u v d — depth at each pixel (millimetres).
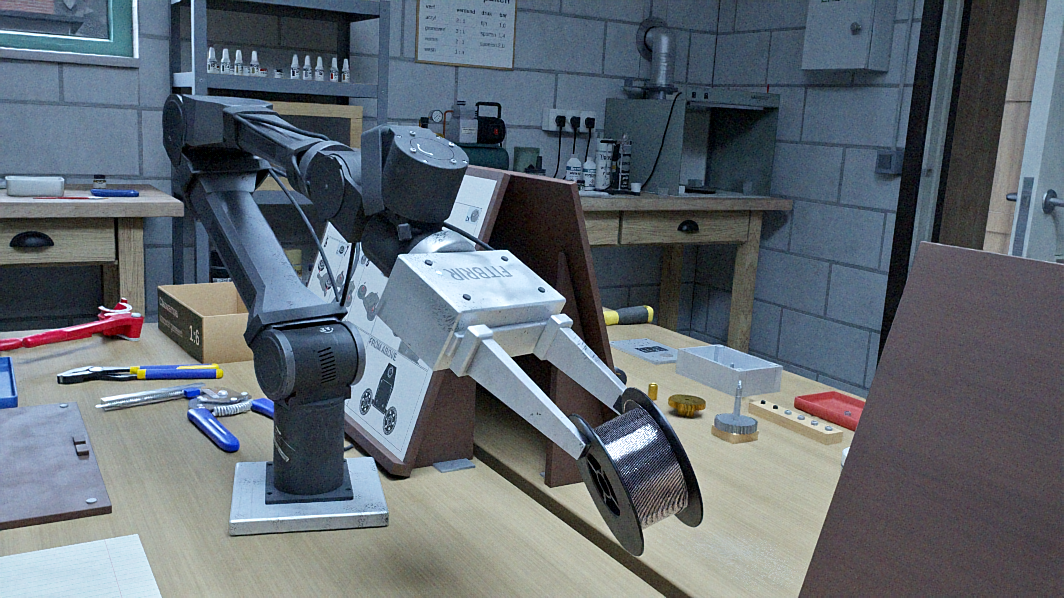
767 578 770
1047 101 1927
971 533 453
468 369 621
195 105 882
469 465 972
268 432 1044
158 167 3031
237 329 1309
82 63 2840
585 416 937
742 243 3683
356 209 721
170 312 1410
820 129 3630
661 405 1227
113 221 2528
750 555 810
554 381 914
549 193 884
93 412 1077
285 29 3154
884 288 3409
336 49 3256
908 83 3281
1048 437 436
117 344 1374
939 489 472
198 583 711
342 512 815
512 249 997
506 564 768
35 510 800
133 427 1035
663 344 1568
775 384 1316
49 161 2866
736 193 3805
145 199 2580
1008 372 459
